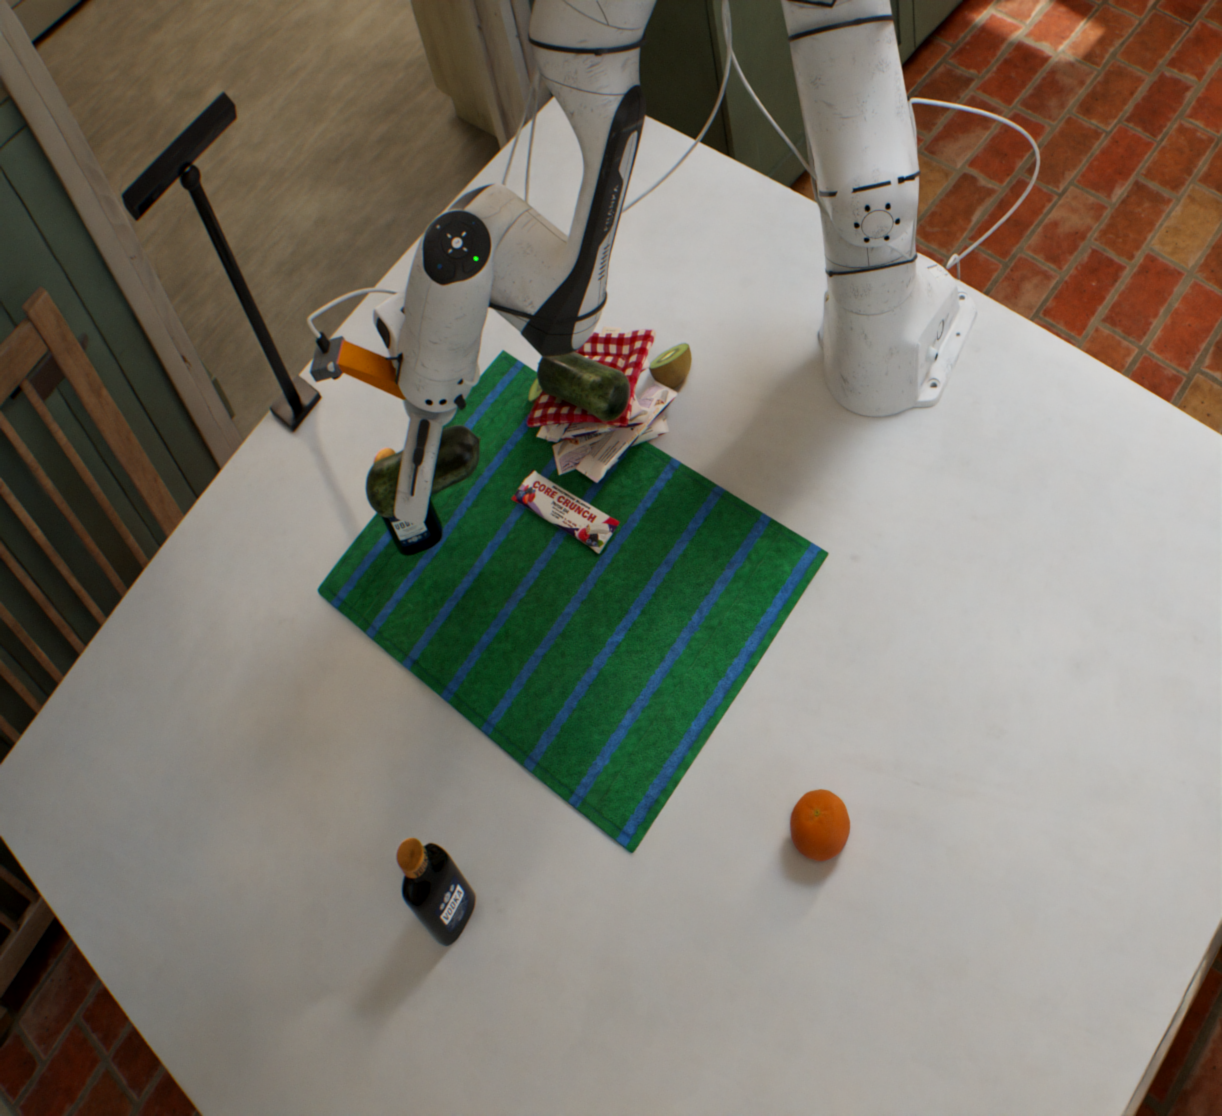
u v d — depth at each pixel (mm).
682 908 1404
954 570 1575
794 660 1529
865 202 1340
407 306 1216
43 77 1681
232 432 2350
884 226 1361
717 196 1860
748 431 1672
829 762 1473
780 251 1806
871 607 1556
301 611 1579
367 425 1704
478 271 1191
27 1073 2126
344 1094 1314
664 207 1855
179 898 1412
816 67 1289
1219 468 1631
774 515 1615
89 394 1870
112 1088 2117
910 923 1392
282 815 1457
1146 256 2892
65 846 1441
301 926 1397
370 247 3003
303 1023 1348
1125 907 1393
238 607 1585
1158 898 1396
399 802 1462
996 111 3111
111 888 1417
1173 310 2821
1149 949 1372
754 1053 1335
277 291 2961
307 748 1495
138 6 3611
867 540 1596
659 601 1563
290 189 3126
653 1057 1334
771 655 1533
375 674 1536
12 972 2113
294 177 3147
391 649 1545
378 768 1482
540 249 1263
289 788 1472
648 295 1780
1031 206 2964
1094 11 3289
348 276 2964
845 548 1592
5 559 1829
